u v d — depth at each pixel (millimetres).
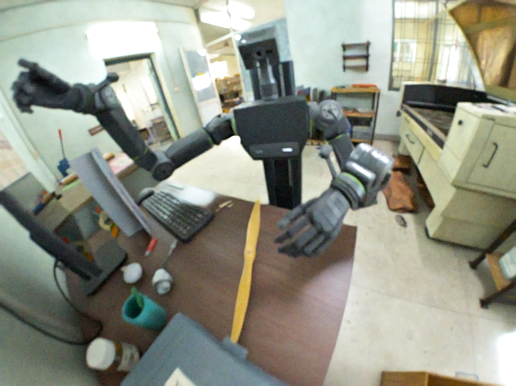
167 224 482
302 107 491
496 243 483
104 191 402
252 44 388
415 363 439
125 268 334
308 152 2360
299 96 545
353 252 315
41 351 130
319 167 1973
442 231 793
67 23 1084
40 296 226
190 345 184
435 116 1148
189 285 329
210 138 614
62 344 182
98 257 421
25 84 115
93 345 163
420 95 1359
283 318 248
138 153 440
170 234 471
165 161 524
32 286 222
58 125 1428
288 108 505
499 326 332
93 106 268
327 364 177
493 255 509
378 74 1790
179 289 324
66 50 1218
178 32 2432
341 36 1733
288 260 338
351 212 1305
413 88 1366
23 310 153
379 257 935
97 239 513
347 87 1952
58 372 126
